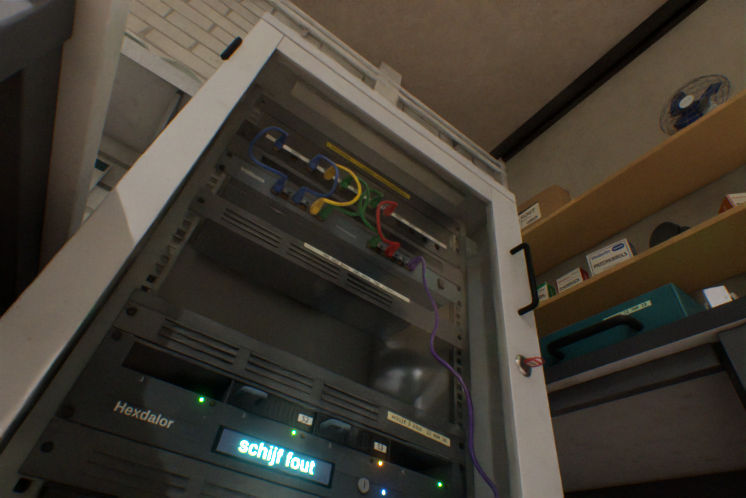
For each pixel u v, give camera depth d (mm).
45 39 261
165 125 855
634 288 1106
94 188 882
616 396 602
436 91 2030
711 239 953
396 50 1913
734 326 503
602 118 1717
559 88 1942
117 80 850
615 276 1082
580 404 635
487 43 1840
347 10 1816
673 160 1158
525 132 2038
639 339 579
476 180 817
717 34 1436
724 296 583
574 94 1869
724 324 503
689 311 617
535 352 628
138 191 384
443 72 1958
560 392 670
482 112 2079
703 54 1444
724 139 1095
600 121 1719
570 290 1157
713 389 614
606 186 1249
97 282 324
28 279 502
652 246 1083
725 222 913
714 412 664
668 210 1268
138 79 842
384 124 718
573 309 1205
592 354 627
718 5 1494
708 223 930
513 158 2134
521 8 1723
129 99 880
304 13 1722
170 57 1219
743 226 915
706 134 1092
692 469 850
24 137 313
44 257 499
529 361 579
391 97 1807
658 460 838
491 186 849
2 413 255
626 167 1203
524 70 1904
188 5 1395
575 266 1461
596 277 1106
